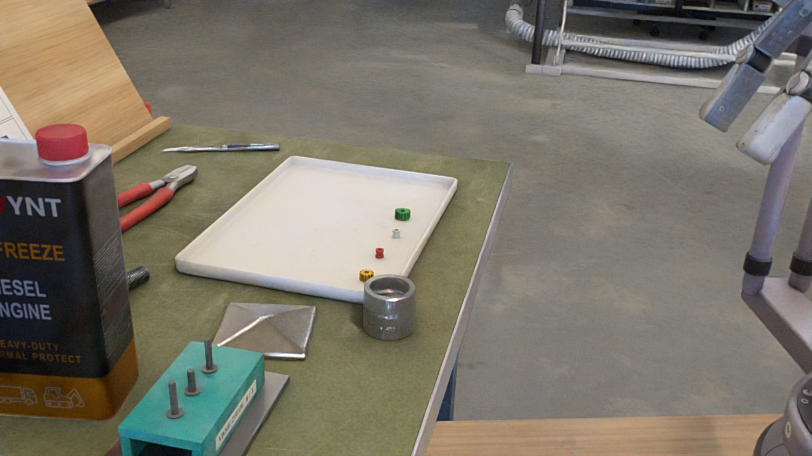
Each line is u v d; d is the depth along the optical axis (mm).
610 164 3549
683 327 2390
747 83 444
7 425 603
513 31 5269
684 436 861
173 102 4066
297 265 831
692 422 882
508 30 5779
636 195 3254
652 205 3173
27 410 609
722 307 2502
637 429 868
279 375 660
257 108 4036
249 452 587
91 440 592
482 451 827
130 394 641
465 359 2201
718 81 4678
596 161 3575
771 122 400
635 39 5557
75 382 596
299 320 728
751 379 2173
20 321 575
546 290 2550
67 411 607
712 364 2228
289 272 818
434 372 683
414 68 4823
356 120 3935
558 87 4589
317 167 1062
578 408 2033
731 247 2873
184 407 576
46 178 527
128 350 634
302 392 652
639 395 2091
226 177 1035
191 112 3940
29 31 1023
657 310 2470
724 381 2160
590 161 3571
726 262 2770
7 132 940
